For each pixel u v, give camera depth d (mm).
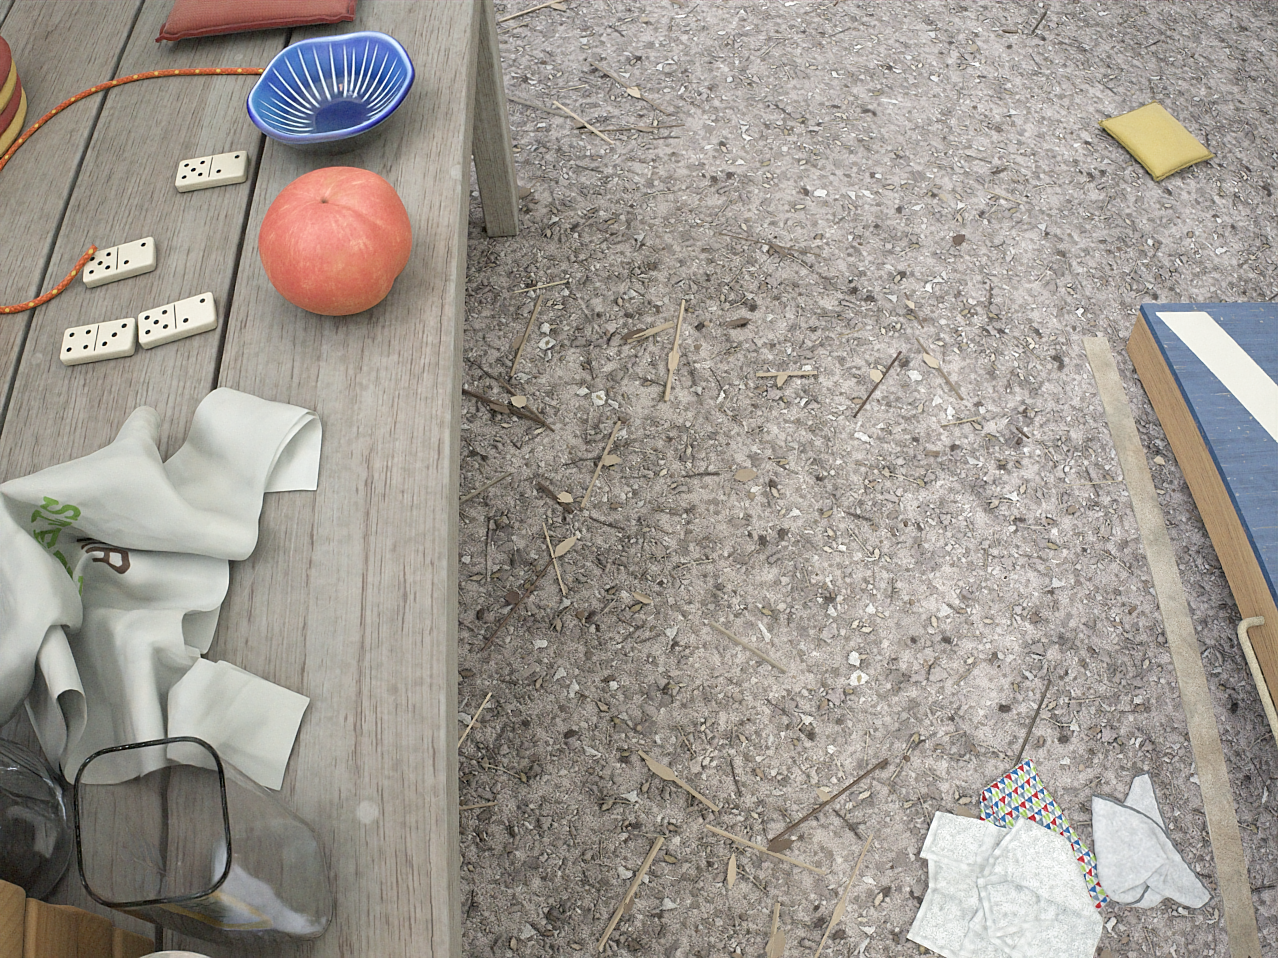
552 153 1741
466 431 1483
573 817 1228
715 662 1320
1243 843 1182
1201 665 1295
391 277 598
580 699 1299
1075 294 1594
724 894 1182
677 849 1208
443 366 606
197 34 742
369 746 501
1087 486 1431
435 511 562
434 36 751
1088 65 1868
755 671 1313
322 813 485
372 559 549
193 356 614
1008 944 1129
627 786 1246
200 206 674
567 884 1189
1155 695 1283
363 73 706
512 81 1833
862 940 1151
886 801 1231
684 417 1490
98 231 667
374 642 527
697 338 1554
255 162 696
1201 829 1195
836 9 1932
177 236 662
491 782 1249
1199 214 1684
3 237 669
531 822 1225
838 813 1225
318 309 594
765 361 1534
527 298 1593
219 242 658
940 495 1428
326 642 527
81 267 640
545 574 1379
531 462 1458
